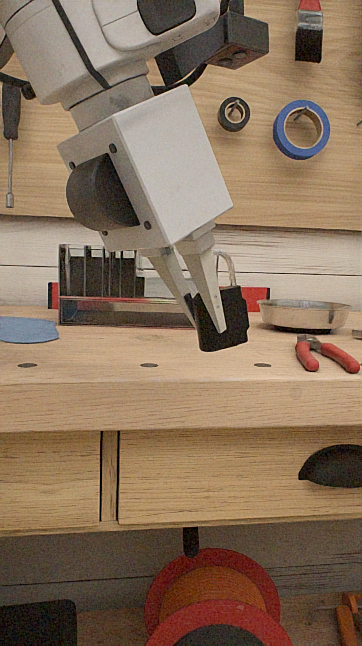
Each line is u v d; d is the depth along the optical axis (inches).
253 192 41.74
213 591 31.55
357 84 41.91
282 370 20.24
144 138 12.22
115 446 21.18
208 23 12.52
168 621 29.12
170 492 21.23
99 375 18.39
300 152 39.60
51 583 44.37
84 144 13.23
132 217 13.15
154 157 12.42
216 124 40.57
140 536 45.07
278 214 42.30
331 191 42.75
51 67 11.81
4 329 27.53
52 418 17.84
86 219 13.62
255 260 43.41
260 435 21.53
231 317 15.94
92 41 11.47
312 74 41.23
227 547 46.53
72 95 12.52
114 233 14.64
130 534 44.90
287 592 48.08
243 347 25.11
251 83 40.57
